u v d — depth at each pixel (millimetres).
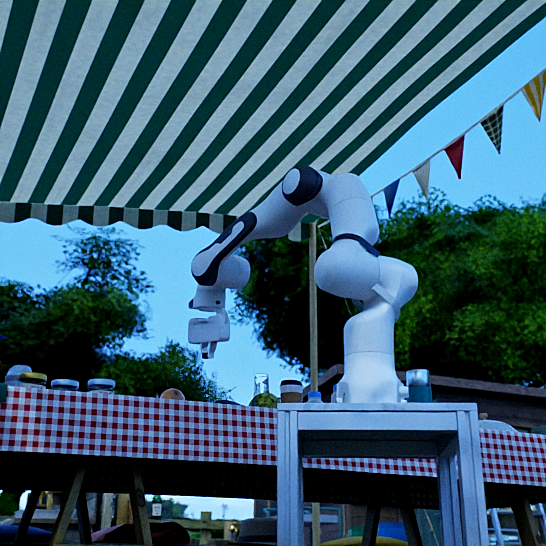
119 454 2084
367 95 3721
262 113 3772
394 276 2037
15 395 2046
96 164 4198
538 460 2543
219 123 3843
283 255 21637
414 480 2936
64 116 3724
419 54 3443
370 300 2051
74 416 2075
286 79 3524
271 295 22073
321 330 22016
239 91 3590
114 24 3127
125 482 2863
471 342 20363
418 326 19685
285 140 4049
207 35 3198
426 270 20593
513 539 10024
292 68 3450
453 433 1780
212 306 2550
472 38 3384
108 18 3093
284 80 3530
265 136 3990
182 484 2931
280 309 22162
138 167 4232
